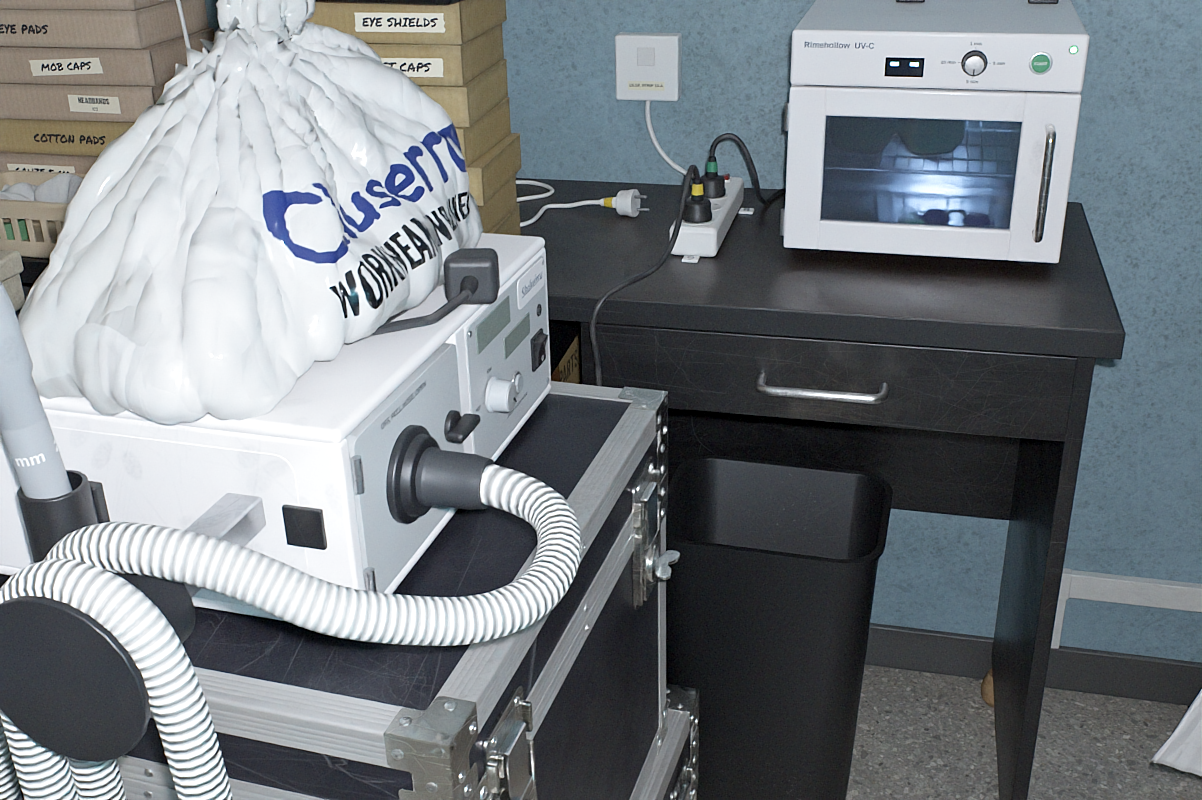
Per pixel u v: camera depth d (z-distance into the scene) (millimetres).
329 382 755
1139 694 1910
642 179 1778
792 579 1510
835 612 1515
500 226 1462
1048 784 1756
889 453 1824
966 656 1956
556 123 1774
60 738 605
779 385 1348
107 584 580
